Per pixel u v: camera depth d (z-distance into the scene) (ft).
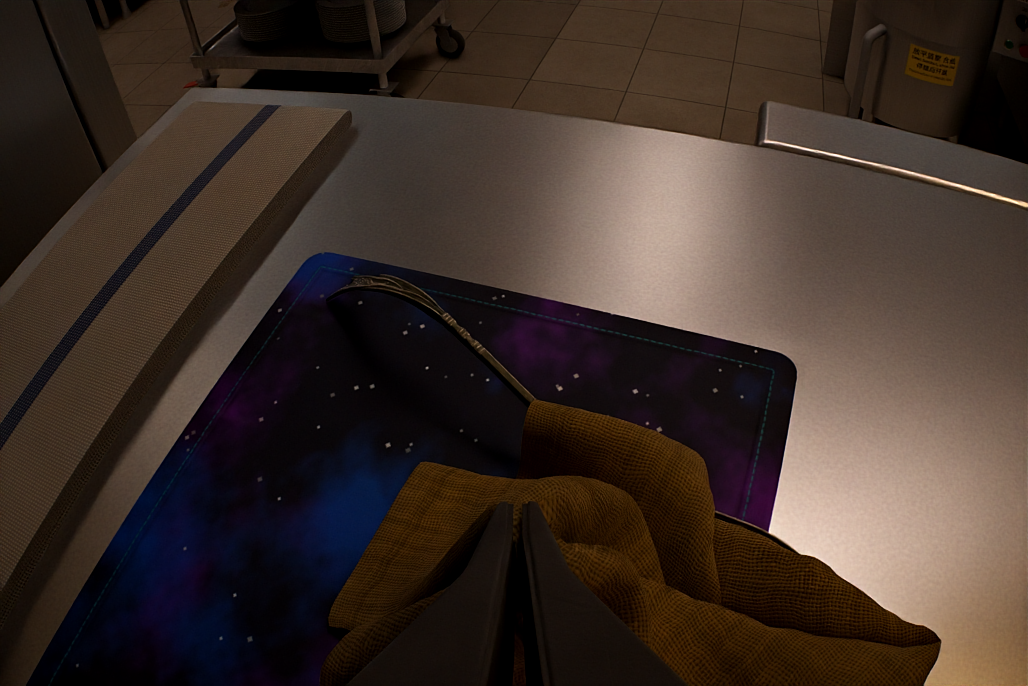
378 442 0.864
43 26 1.352
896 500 0.748
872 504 0.750
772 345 0.914
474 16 8.544
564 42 7.894
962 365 0.857
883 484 0.764
